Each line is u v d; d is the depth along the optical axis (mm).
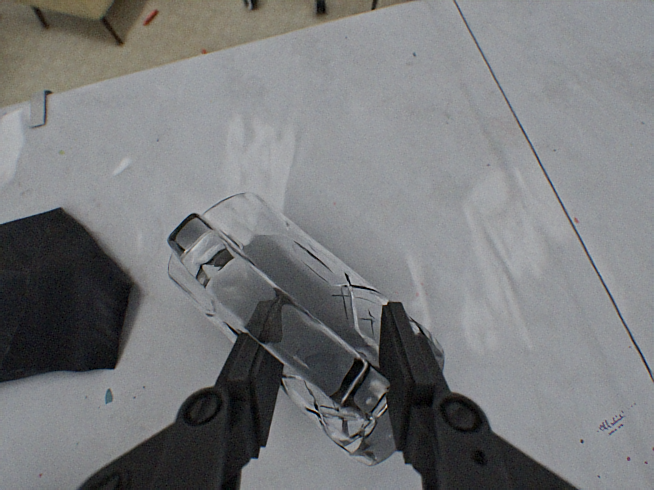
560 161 222
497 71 248
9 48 1311
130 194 240
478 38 259
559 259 202
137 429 191
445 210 218
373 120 243
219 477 55
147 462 60
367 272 209
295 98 254
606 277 197
